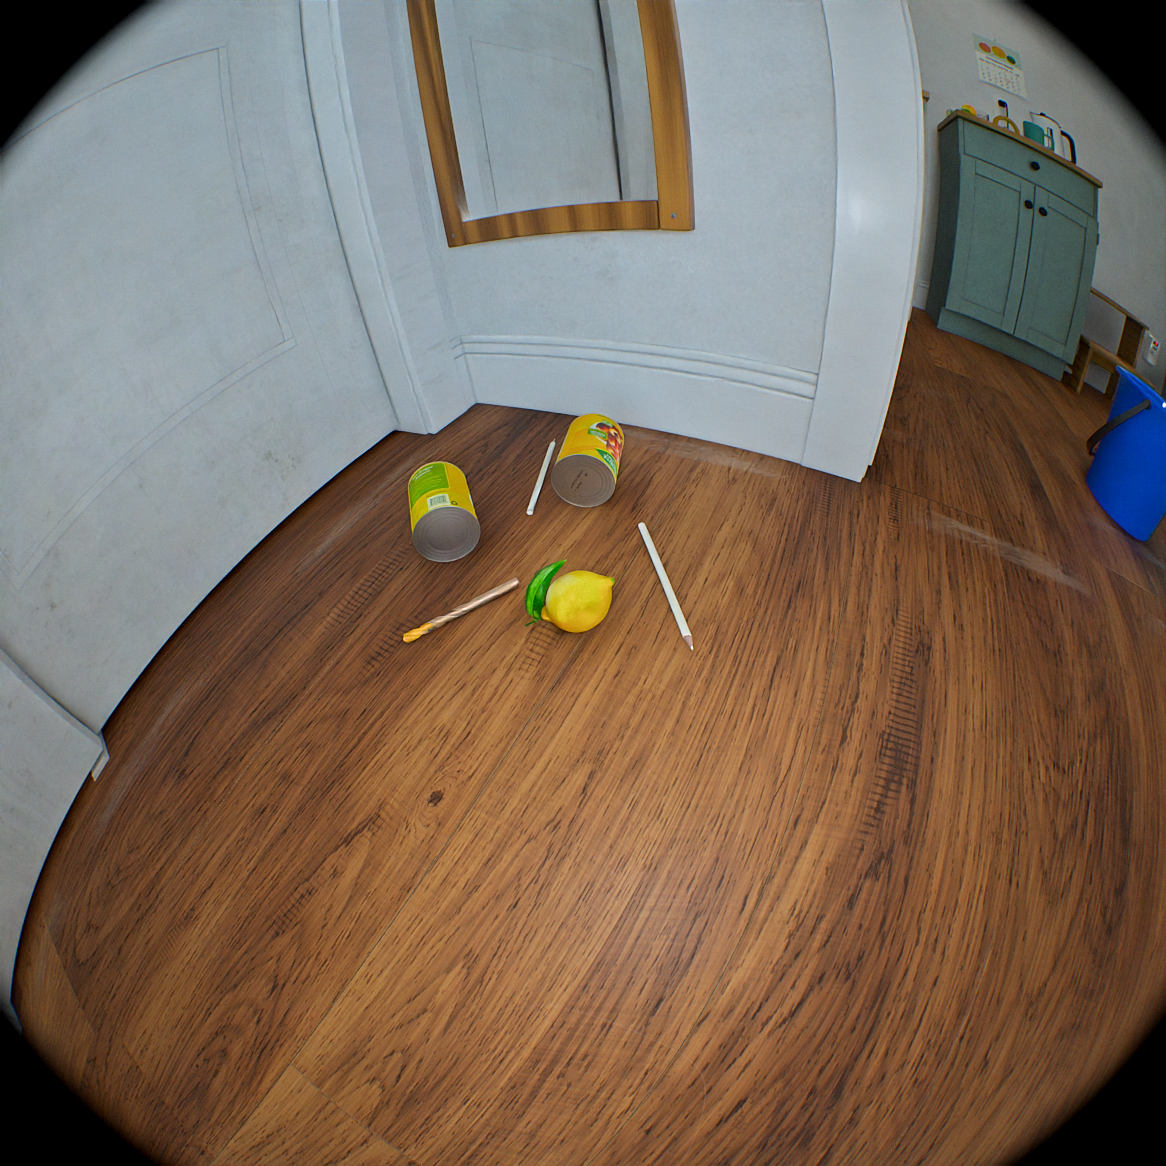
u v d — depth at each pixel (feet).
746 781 1.026
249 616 1.594
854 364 1.436
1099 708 0.846
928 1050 0.403
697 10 0.618
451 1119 0.457
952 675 1.107
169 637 1.504
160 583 1.417
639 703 1.215
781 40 0.617
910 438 2.016
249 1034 0.522
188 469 1.421
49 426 0.738
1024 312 2.728
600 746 1.141
